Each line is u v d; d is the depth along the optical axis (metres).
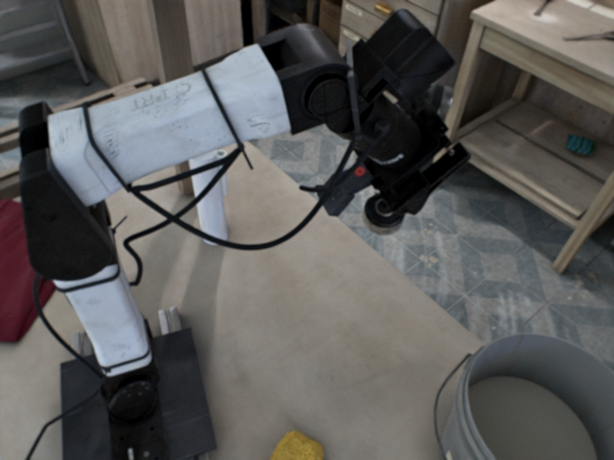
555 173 2.047
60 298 0.887
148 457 0.674
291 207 1.054
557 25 1.727
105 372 0.586
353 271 0.949
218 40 2.824
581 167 2.081
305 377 0.806
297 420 0.760
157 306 0.883
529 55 1.711
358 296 0.912
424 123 0.537
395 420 0.766
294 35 0.424
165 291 0.905
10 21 2.643
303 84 0.400
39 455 0.716
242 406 0.771
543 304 1.934
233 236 0.996
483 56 2.247
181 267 0.941
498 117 2.319
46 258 0.419
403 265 2.034
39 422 0.746
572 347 0.644
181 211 0.472
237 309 0.885
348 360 0.828
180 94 0.398
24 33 2.548
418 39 0.428
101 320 0.535
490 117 2.317
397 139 0.500
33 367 0.802
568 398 0.692
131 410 0.681
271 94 0.396
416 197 0.550
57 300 0.885
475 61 1.894
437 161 0.545
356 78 0.415
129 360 0.593
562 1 1.851
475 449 0.569
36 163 0.367
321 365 0.820
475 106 2.500
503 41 1.760
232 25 2.826
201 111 0.396
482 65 2.291
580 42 1.654
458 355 0.841
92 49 2.690
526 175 2.033
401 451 0.736
